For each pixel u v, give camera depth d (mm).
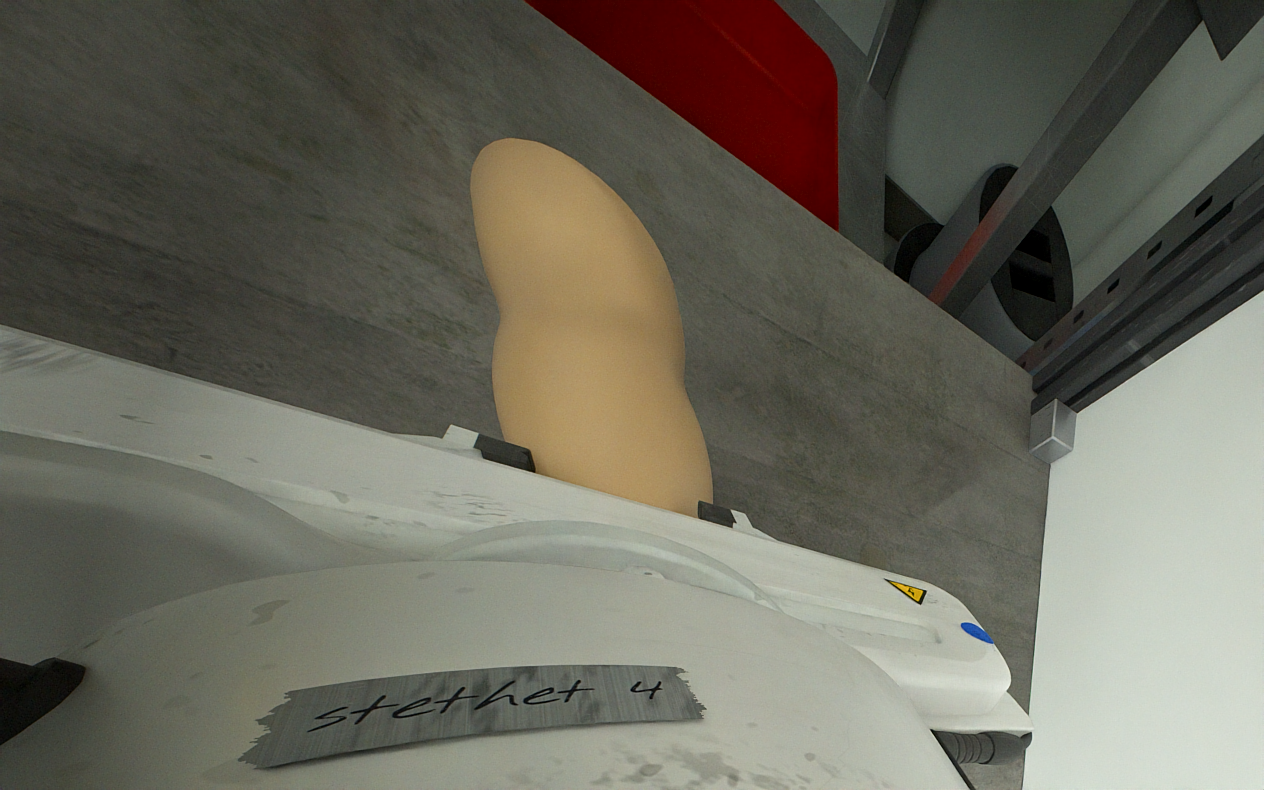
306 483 60
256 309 189
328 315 199
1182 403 360
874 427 356
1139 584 410
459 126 208
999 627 488
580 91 227
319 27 182
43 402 51
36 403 51
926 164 832
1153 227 859
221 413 62
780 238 290
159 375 62
